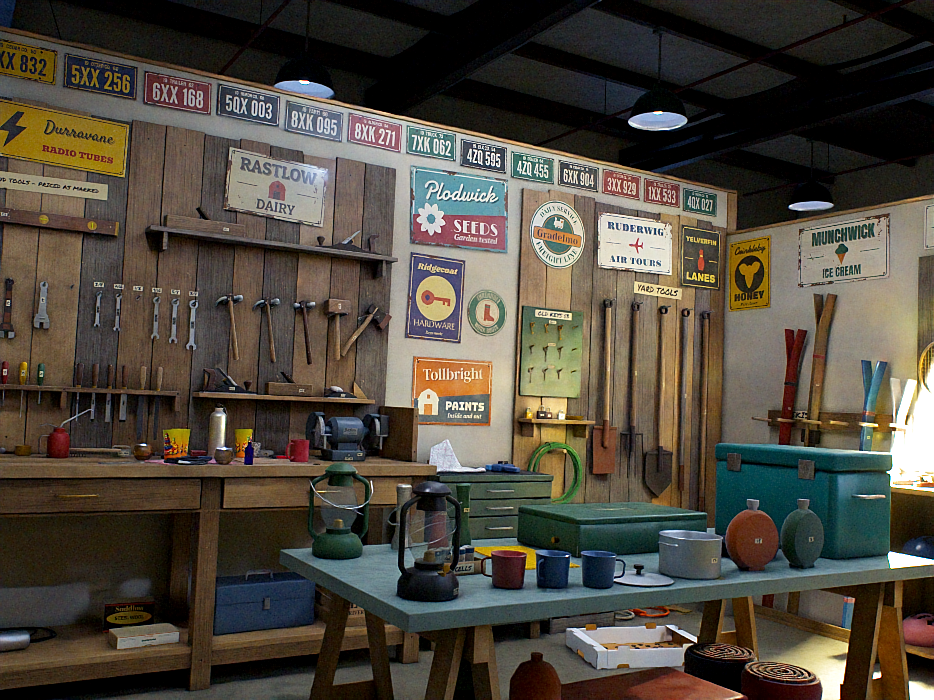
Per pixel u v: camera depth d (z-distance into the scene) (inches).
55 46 151.68
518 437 197.38
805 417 206.74
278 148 170.68
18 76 148.48
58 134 150.61
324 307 173.90
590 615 188.75
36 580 148.07
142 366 154.98
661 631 179.91
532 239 200.49
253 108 169.02
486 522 171.79
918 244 186.77
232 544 164.99
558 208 204.47
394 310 183.41
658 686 106.16
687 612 206.58
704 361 225.53
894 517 175.89
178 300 160.27
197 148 162.71
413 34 330.18
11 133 146.95
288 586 153.63
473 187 193.83
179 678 145.03
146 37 334.62
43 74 150.45
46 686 138.46
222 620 147.07
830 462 108.76
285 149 171.40
